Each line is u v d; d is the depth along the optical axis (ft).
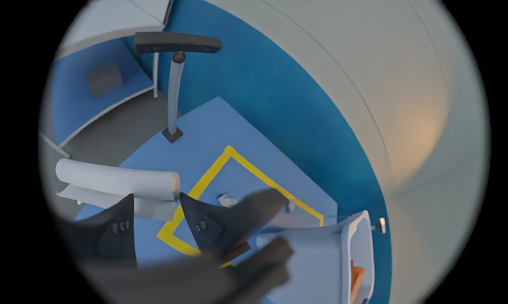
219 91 2.673
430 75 0.638
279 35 1.521
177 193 0.319
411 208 1.656
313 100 2.043
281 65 1.858
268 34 1.561
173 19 1.612
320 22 1.162
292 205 1.628
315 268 0.505
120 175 0.200
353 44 1.173
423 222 1.048
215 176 1.284
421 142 1.308
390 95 1.317
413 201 1.715
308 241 0.687
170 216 0.252
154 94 3.235
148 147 0.918
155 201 0.280
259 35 1.613
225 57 2.072
